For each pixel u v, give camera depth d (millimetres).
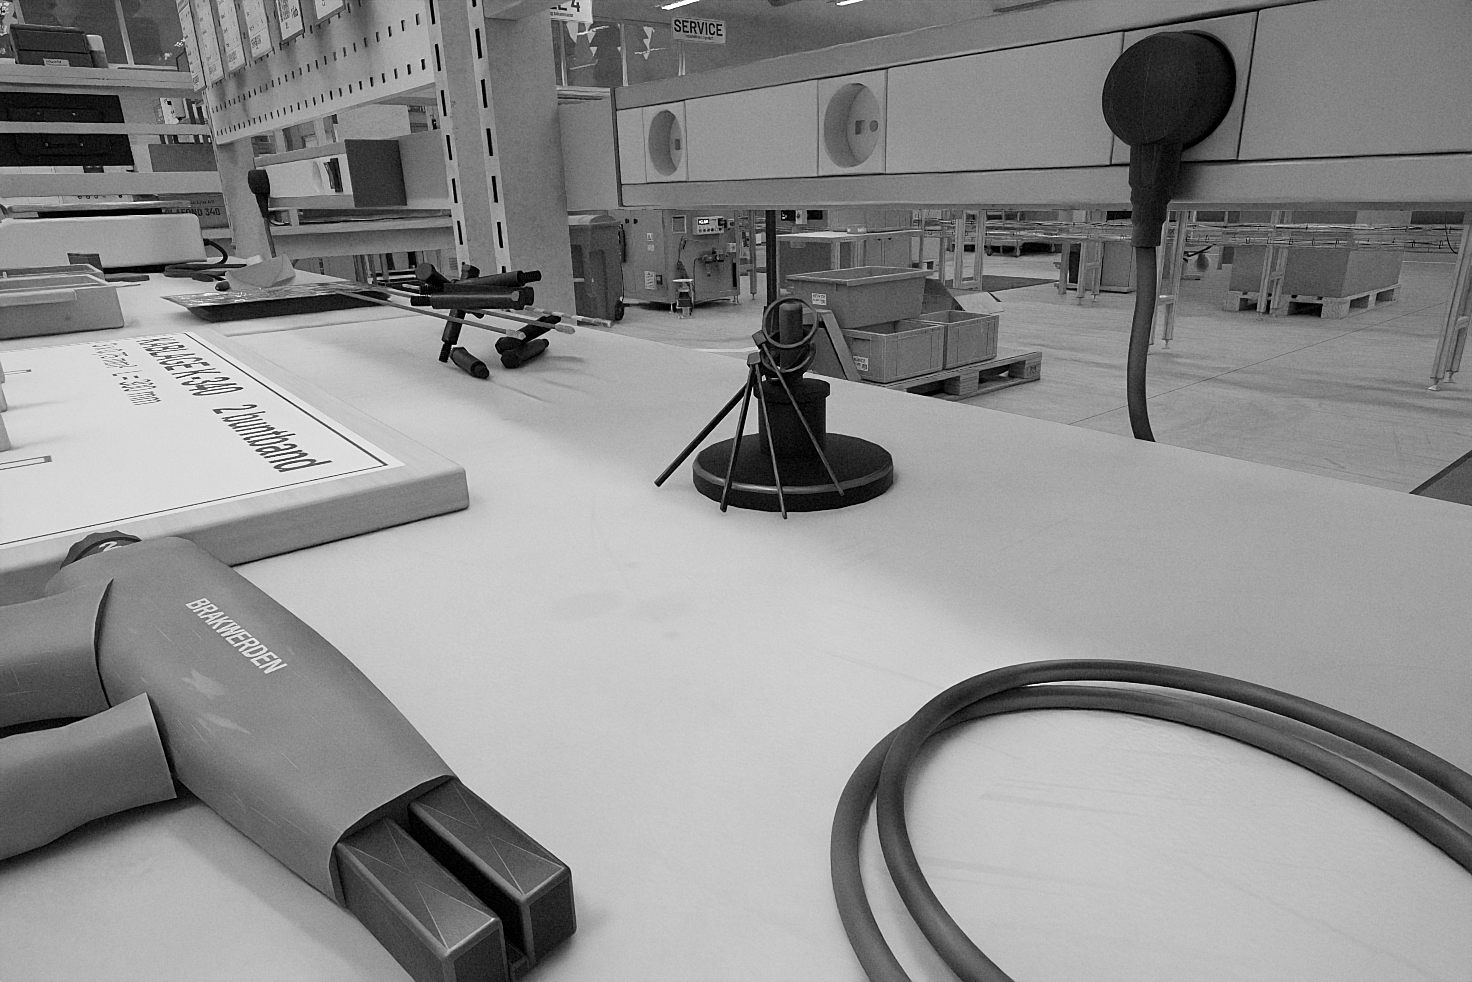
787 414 300
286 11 1008
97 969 122
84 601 182
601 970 120
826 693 183
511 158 752
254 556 258
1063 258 7818
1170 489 296
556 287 806
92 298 741
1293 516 270
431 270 499
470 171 821
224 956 124
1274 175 298
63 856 144
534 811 151
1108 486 301
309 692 155
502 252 781
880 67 416
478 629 215
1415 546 246
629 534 271
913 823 146
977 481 310
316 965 122
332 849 125
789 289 5344
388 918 117
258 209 1680
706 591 231
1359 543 249
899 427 381
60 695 172
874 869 136
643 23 16133
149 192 3221
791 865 137
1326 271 6203
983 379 4659
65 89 3167
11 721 172
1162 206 318
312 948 125
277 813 132
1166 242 5258
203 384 435
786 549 257
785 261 8154
